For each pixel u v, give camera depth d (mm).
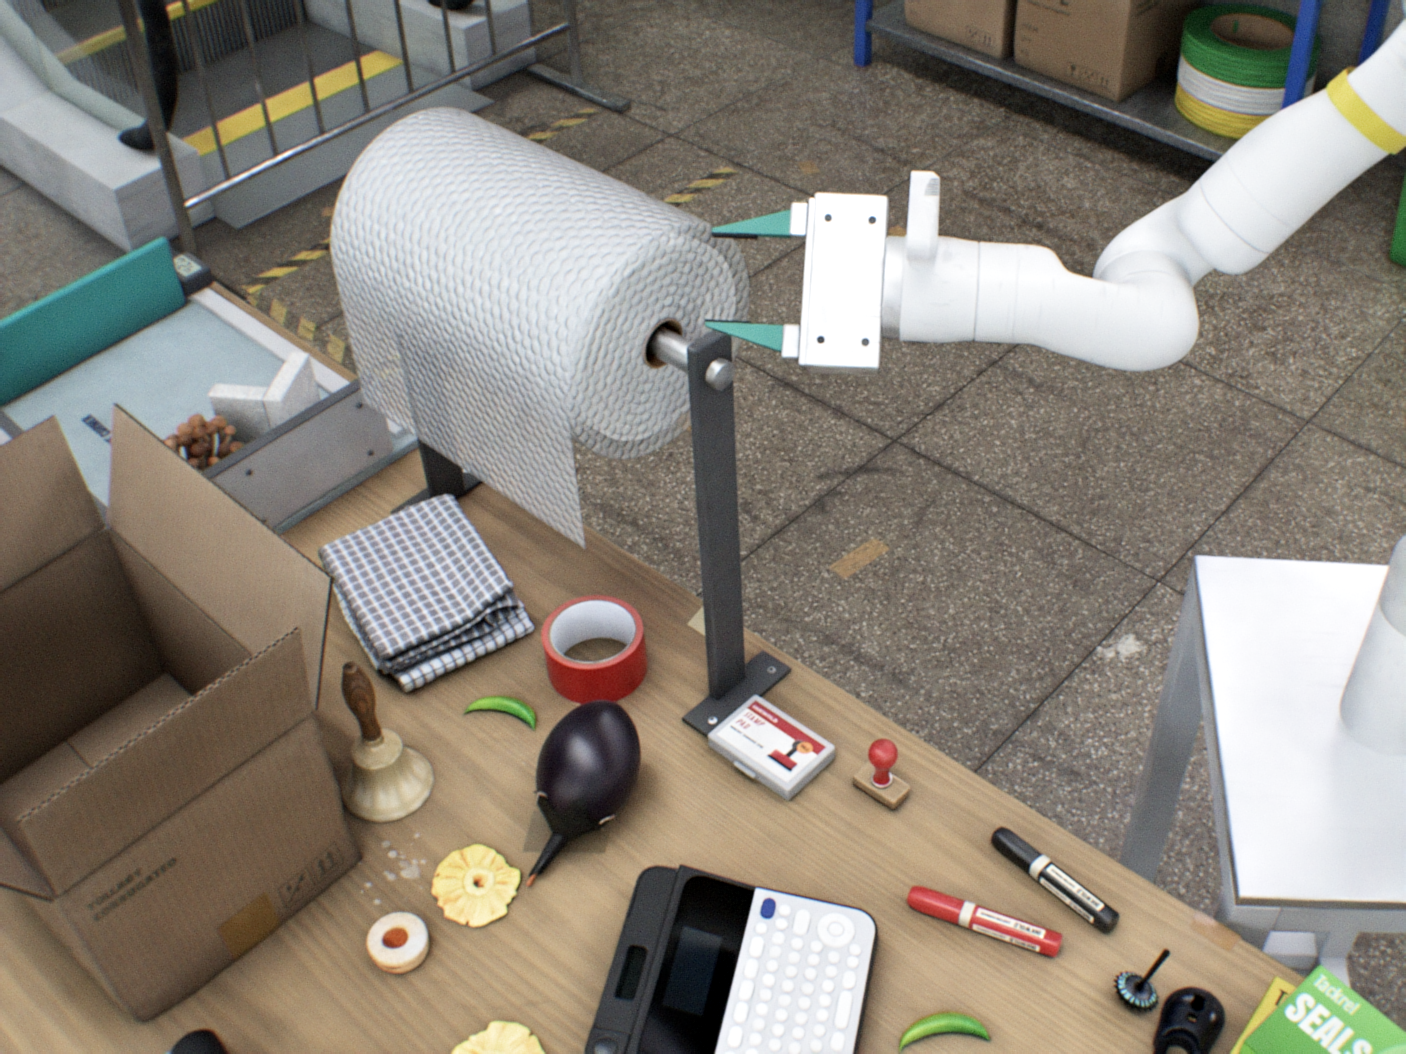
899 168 3794
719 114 4002
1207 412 3080
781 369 3171
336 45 4347
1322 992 1041
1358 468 2955
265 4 4344
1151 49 3792
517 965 1190
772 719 1362
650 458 2958
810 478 2918
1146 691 2525
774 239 3543
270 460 1503
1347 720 1331
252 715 1060
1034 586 2707
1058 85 3851
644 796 1318
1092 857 1273
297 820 1170
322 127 3490
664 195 3689
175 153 3495
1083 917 1228
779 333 1073
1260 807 1272
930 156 3842
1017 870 1263
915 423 3044
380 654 1364
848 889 1249
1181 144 3666
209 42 4252
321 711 1382
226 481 1468
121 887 1044
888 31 4090
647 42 4334
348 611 1443
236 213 3634
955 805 1314
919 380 3148
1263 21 3709
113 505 1268
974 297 1042
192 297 1850
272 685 1056
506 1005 1162
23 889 970
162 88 3247
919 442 3000
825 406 3081
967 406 3085
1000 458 2966
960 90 4119
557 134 3921
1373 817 1262
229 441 1570
